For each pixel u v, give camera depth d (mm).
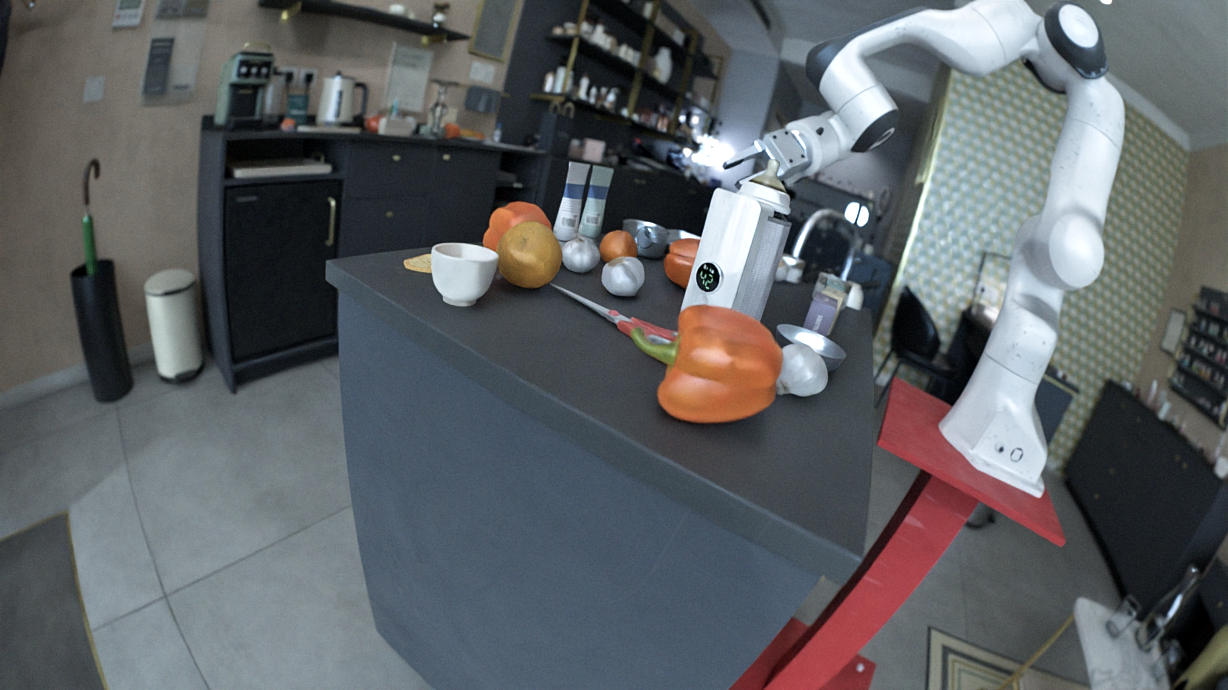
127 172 939
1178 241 1315
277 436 1221
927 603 1146
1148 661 337
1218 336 827
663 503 292
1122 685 322
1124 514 1286
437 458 420
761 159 658
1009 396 489
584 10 2234
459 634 513
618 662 359
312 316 1524
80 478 685
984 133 2188
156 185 1074
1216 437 738
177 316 1167
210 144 1058
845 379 473
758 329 303
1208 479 635
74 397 894
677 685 329
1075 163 362
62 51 447
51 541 470
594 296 522
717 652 297
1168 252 1416
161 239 1175
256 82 1043
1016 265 507
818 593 1169
